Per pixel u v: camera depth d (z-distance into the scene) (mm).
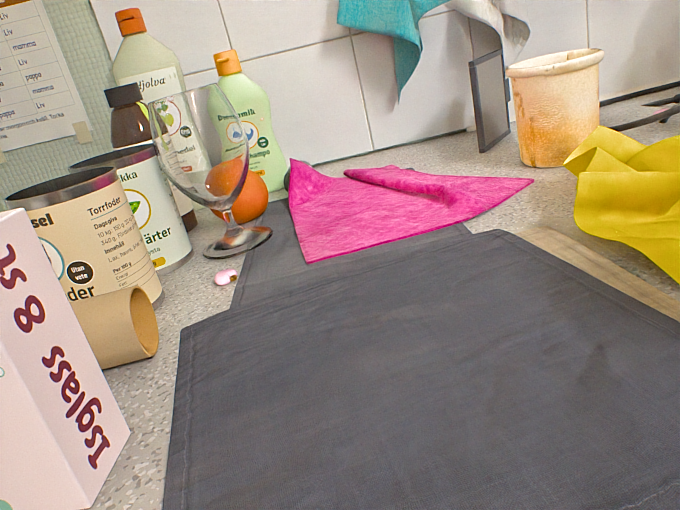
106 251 358
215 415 249
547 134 475
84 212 345
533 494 172
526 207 413
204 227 566
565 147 474
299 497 192
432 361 249
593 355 228
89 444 224
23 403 196
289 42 657
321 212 507
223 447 227
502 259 329
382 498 183
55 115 679
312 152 710
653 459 174
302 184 566
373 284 338
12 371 191
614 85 699
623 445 181
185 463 224
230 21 645
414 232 408
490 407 213
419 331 273
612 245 325
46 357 208
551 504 167
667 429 184
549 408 205
